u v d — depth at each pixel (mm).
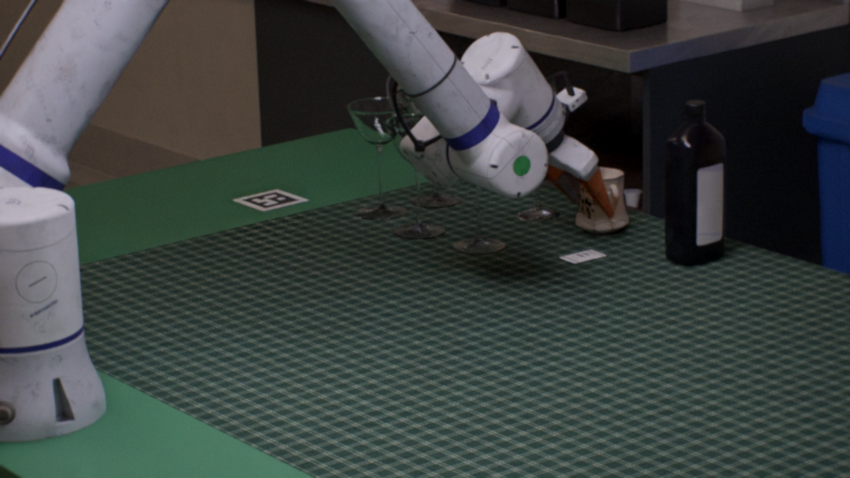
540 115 3495
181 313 3402
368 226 3796
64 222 2930
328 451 2879
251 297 3463
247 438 2928
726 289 3435
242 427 2964
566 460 2830
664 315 3332
